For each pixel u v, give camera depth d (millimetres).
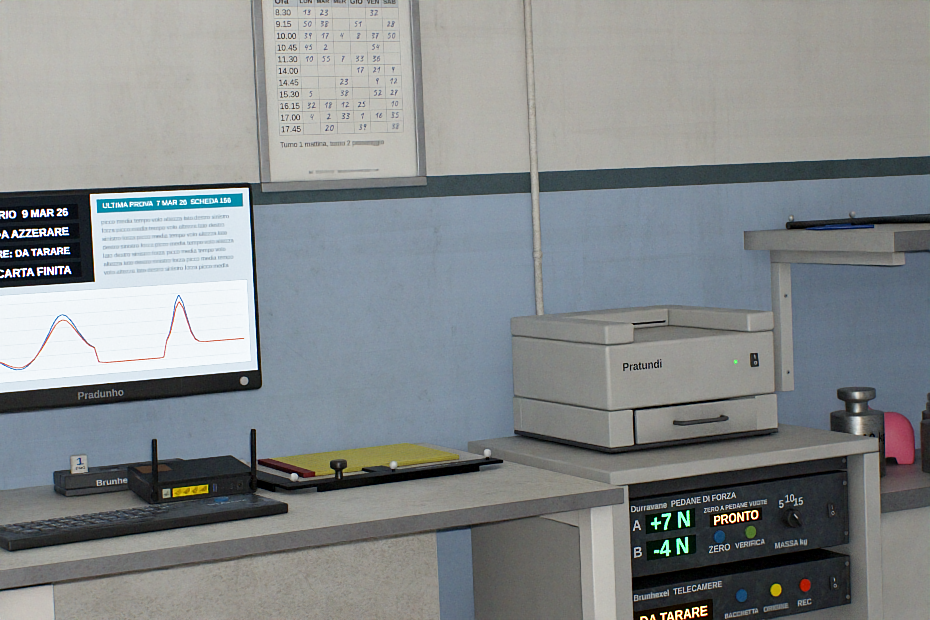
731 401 3357
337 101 3458
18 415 3212
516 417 3538
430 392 3579
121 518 2739
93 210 2951
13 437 3209
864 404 3790
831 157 4005
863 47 4033
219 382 3062
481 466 3220
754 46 3899
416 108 3528
